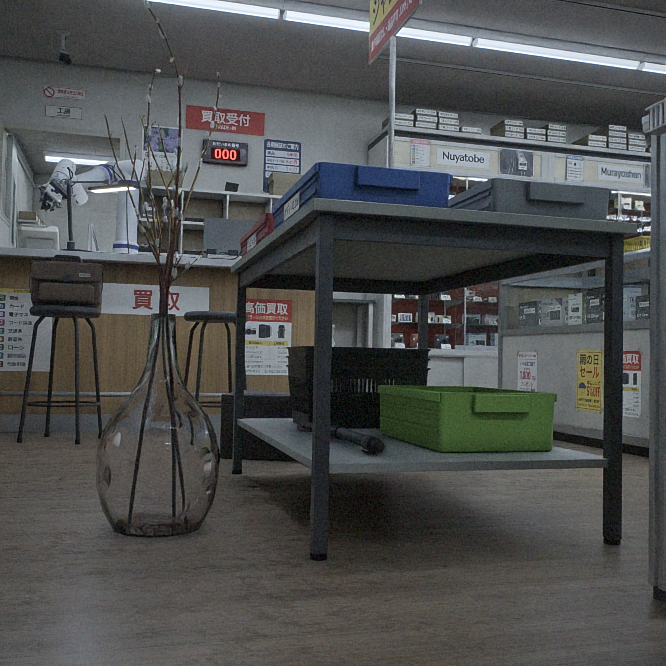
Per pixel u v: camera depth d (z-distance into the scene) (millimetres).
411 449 1794
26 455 2960
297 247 1745
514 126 5930
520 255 2061
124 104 5598
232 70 5566
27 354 3859
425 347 2784
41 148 7526
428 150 5729
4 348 3831
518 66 5381
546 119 6521
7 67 5390
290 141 5924
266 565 1455
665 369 1287
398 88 5863
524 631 1125
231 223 4212
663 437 1285
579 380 3773
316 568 1441
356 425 2317
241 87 5834
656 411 1310
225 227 4209
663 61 5169
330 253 1522
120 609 1185
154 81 5661
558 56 4998
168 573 1388
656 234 1320
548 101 6084
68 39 5078
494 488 2407
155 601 1228
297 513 1952
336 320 5983
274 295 4208
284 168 5905
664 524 1278
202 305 4100
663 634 1124
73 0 4518
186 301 4078
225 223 4204
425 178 1625
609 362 1695
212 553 1536
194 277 4094
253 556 1519
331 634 1096
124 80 5603
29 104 5423
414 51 5158
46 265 3402
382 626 1134
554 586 1356
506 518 1944
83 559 1471
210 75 5674
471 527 1829
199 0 4363
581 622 1169
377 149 5855
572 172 6055
